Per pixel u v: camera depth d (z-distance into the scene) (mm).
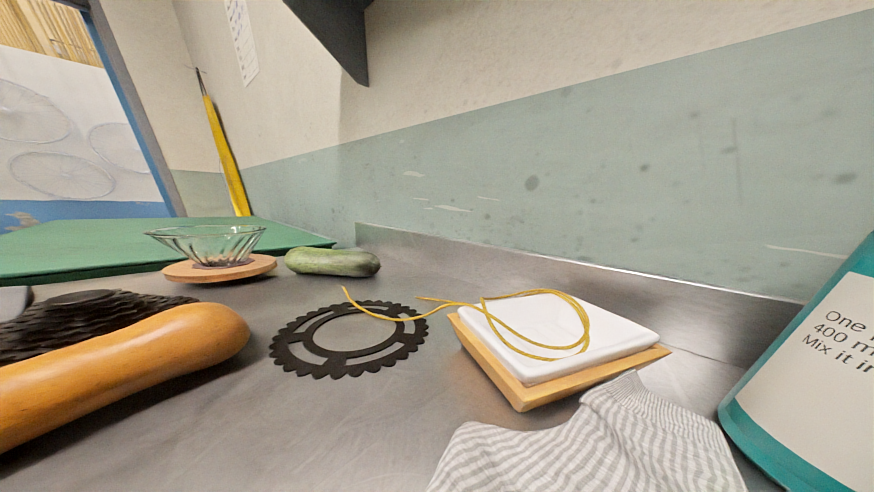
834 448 92
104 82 2151
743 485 105
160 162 1360
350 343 204
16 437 104
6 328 179
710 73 169
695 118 179
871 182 142
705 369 189
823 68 141
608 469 99
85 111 2137
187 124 1381
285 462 113
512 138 273
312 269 351
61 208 2224
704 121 177
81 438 120
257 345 197
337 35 353
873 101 135
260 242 526
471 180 326
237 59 807
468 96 295
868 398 85
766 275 178
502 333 192
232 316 167
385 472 110
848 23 133
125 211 2484
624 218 225
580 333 198
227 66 902
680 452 120
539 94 243
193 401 143
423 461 115
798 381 103
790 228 165
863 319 88
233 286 316
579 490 95
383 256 504
